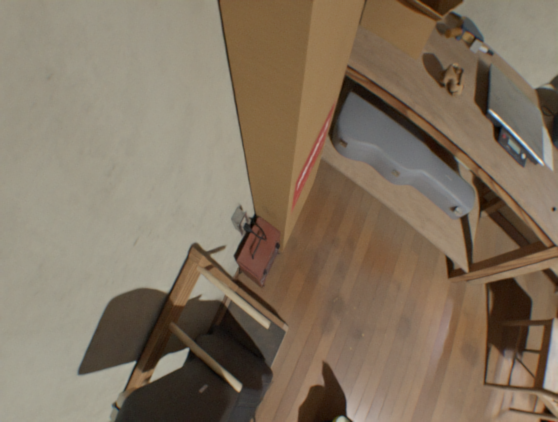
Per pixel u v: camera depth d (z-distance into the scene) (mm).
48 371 309
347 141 1287
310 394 1315
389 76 768
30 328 256
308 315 1414
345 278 1465
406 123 1302
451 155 1451
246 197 1000
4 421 236
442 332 1392
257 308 1321
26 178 196
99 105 252
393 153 1250
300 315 1413
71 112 220
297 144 571
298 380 1332
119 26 229
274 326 1359
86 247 320
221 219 834
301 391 1318
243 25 364
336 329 1397
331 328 1398
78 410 419
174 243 588
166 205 490
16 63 144
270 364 1312
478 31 800
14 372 242
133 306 510
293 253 1495
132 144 334
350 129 1276
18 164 182
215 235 842
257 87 474
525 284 1466
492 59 842
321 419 1284
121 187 347
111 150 300
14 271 212
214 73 449
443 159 1440
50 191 231
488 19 797
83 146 254
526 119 709
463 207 1206
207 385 534
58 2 155
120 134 304
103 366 468
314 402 1305
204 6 337
